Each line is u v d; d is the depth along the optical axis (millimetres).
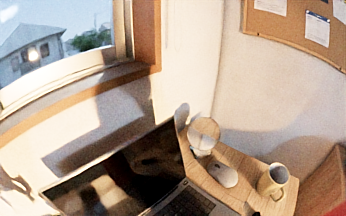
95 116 249
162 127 261
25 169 126
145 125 384
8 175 83
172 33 329
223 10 499
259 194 285
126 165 213
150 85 343
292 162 513
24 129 122
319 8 170
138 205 240
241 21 474
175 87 431
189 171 387
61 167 204
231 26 517
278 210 217
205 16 412
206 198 294
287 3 278
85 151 250
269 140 598
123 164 209
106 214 185
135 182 230
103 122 269
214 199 289
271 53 446
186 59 421
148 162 247
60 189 128
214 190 324
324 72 281
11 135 98
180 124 552
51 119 172
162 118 438
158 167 268
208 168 375
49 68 215
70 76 252
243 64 563
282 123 517
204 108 701
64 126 197
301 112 425
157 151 260
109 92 258
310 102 377
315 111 364
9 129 94
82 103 217
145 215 252
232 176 325
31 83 185
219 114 779
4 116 115
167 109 441
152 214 256
